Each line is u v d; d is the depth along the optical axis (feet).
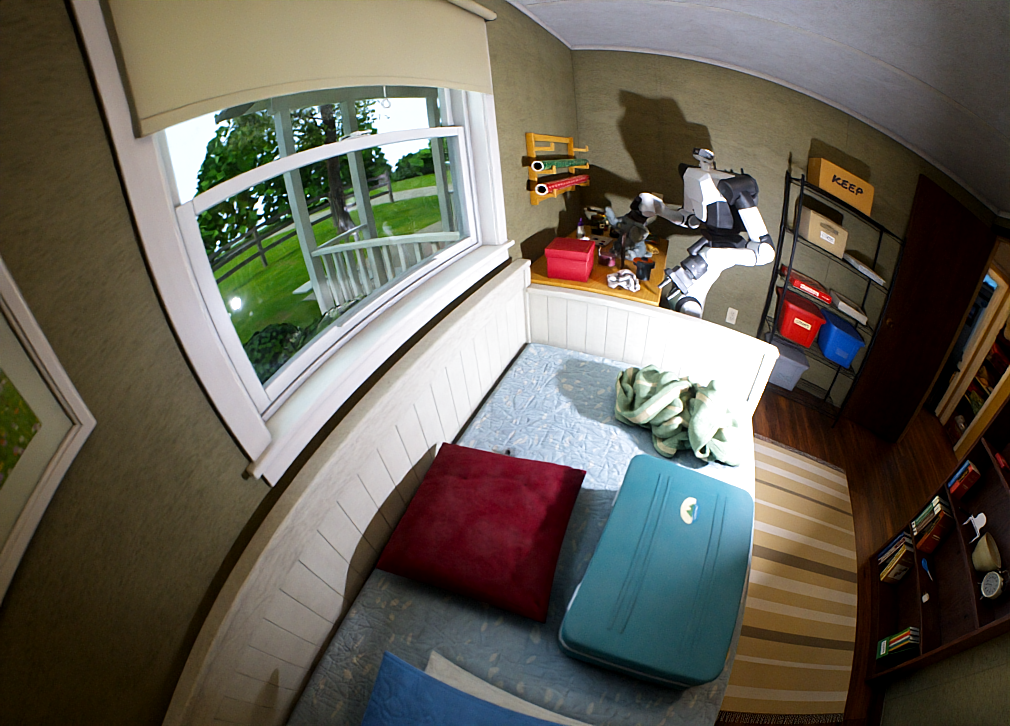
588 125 4.349
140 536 0.994
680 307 4.685
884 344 3.820
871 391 4.766
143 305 0.761
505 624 2.427
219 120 2.400
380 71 1.044
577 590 2.239
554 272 4.167
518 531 2.511
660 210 4.173
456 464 2.920
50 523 0.390
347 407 2.481
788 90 1.549
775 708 2.664
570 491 2.774
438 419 3.285
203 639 1.258
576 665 2.186
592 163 5.073
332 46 0.619
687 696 1.895
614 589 2.030
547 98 3.121
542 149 3.276
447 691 1.576
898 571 2.721
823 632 3.114
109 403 0.723
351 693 2.066
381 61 0.973
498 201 3.260
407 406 2.753
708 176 2.853
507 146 2.966
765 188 3.679
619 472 3.200
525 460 2.957
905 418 4.369
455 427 3.632
